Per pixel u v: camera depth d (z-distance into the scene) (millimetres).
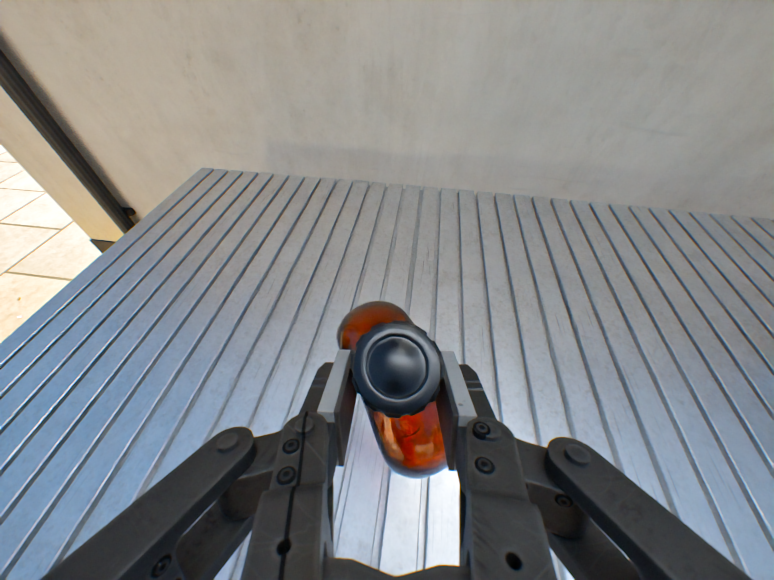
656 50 707
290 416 412
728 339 477
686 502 334
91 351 467
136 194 1318
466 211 718
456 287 555
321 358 458
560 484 64
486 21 715
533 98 822
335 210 723
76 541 313
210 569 64
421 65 803
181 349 469
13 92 949
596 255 617
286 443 72
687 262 598
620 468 361
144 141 1107
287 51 824
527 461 71
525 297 538
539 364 450
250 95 927
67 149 1109
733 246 631
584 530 67
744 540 310
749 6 627
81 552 50
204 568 64
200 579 62
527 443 76
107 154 1176
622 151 890
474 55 769
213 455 69
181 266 595
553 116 848
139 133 1084
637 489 59
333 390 92
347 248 647
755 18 639
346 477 363
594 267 589
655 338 479
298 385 438
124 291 551
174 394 421
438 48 770
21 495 344
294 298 538
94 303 538
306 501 54
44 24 854
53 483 348
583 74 764
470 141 936
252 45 824
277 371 444
